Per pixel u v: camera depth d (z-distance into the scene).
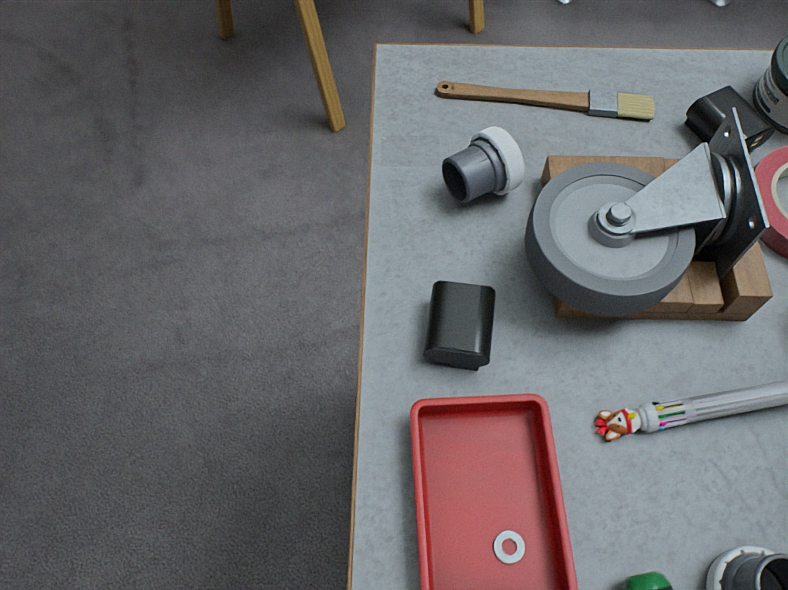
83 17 1.961
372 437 0.469
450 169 0.551
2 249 1.587
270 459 1.358
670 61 0.642
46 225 1.620
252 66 1.872
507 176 0.529
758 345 0.503
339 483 1.336
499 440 0.464
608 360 0.497
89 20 1.955
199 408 1.407
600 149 0.591
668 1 2.007
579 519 0.444
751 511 0.447
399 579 0.426
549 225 0.468
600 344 0.503
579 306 0.466
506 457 0.459
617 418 0.461
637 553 0.434
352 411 1.406
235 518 1.304
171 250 1.589
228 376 1.441
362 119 1.783
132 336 1.484
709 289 0.494
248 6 1.987
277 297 1.531
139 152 1.727
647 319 0.513
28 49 1.898
